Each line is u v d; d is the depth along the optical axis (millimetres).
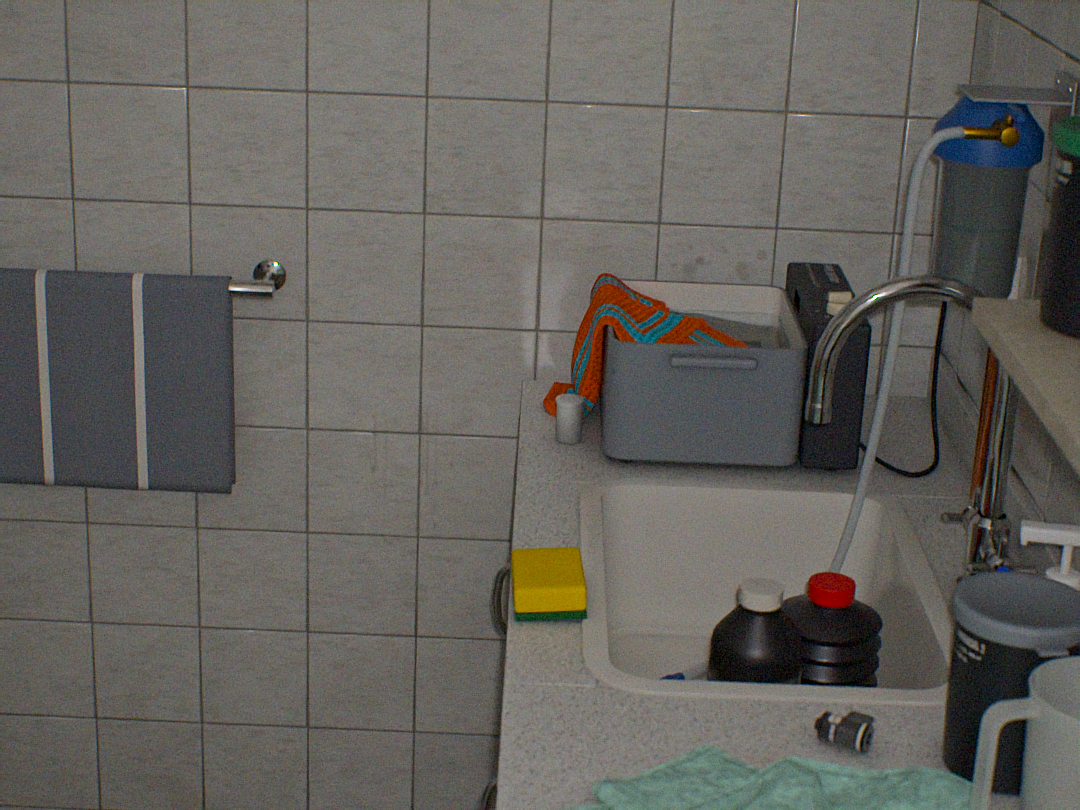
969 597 1541
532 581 1823
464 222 2456
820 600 1844
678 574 2180
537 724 1631
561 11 2362
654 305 2356
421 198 2446
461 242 2465
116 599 2646
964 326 2361
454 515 2596
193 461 2483
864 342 2158
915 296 1819
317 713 2703
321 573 2628
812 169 2426
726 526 2163
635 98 2398
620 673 1717
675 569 2179
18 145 2429
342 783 2742
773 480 2191
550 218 2455
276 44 2381
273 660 2675
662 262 2471
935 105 2396
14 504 2599
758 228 2456
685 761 1571
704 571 2179
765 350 2162
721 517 2160
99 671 2685
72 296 2408
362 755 2726
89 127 2420
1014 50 2163
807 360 2189
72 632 2664
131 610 2652
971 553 1908
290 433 2559
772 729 1639
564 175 2433
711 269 2473
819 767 1557
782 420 2191
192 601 2646
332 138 2421
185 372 2441
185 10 2370
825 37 2369
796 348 2243
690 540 2169
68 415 2462
